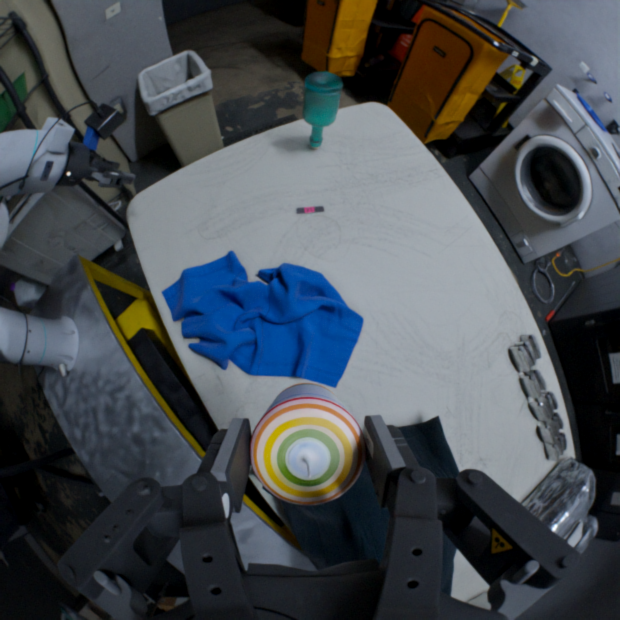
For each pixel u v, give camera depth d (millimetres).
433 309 524
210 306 444
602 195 699
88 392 520
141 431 527
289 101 1445
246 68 1480
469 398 504
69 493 895
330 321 482
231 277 486
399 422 481
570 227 986
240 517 522
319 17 909
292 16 1514
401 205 555
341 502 321
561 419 480
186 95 770
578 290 1406
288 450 100
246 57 1509
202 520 54
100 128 244
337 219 531
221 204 509
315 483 99
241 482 88
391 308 514
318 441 102
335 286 508
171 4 1184
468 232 567
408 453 90
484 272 555
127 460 508
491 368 521
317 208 527
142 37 518
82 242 916
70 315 541
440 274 539
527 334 547
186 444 538
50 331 438
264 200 520
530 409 519
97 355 539
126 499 54
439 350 512
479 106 1495
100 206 828
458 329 524
